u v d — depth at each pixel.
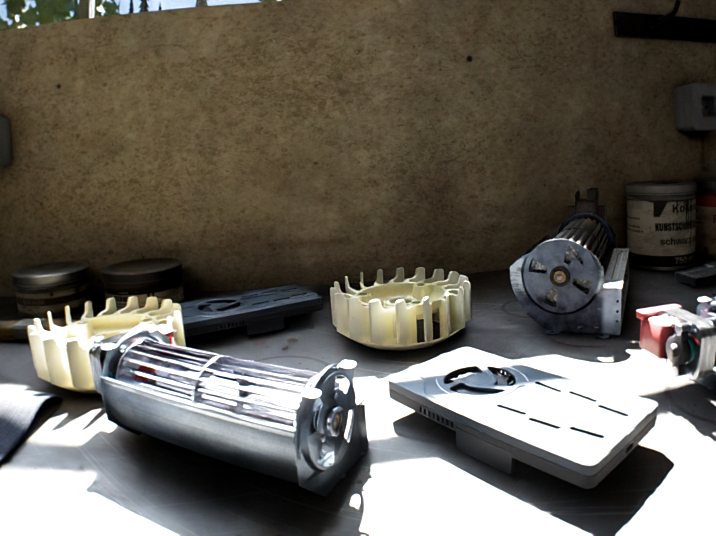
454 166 0.718
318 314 0.554
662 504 0.198
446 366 0.331
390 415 0.318
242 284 0.692
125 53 0.656
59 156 0.652
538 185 0.734
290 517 0.216
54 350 0.328
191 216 0.679
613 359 0.375
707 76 0.761
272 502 0.227
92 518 0.202
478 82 0.716
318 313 0.557
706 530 0.174
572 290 0.437
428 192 0.716
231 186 0.684
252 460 0.225
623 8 0.737
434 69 0.708
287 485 0.242
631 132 0.748
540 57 0.725
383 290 0.514
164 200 0.674
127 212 0.668
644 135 0.751
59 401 0.321
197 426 0.235
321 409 0.226
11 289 0.651
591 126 0.740
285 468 0.217
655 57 0.748
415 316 0.431
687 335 0.278
